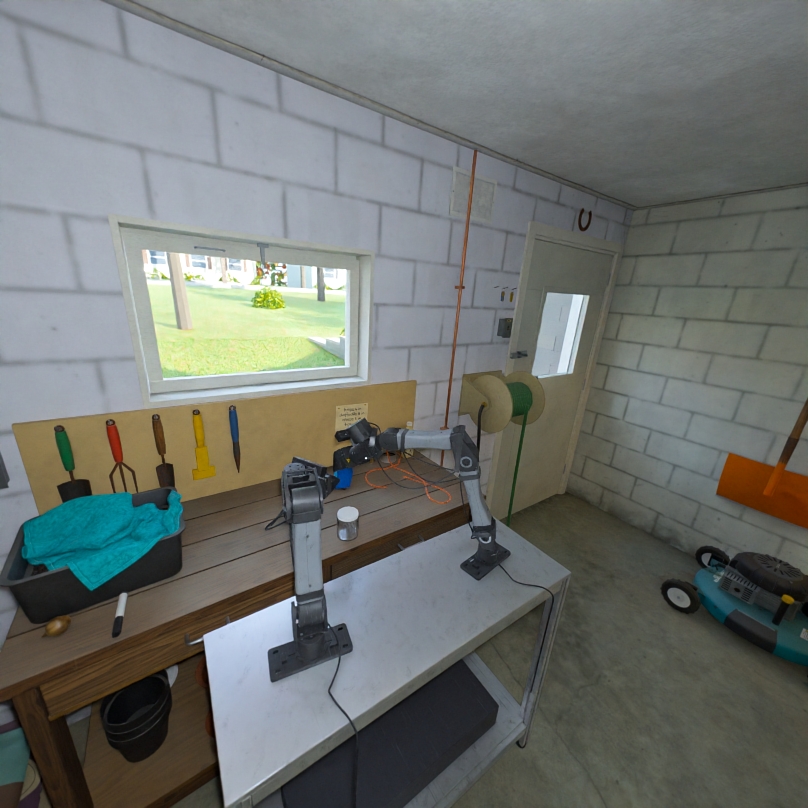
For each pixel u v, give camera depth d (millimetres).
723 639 1922
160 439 1227
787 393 2056
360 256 1596
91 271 1046
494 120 1372
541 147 1588
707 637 1926
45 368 1052
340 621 925
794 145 1455
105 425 1156
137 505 1148
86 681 856
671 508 2608
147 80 999
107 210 1028
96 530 989
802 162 1612
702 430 2397
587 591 2170
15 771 1063
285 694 756
